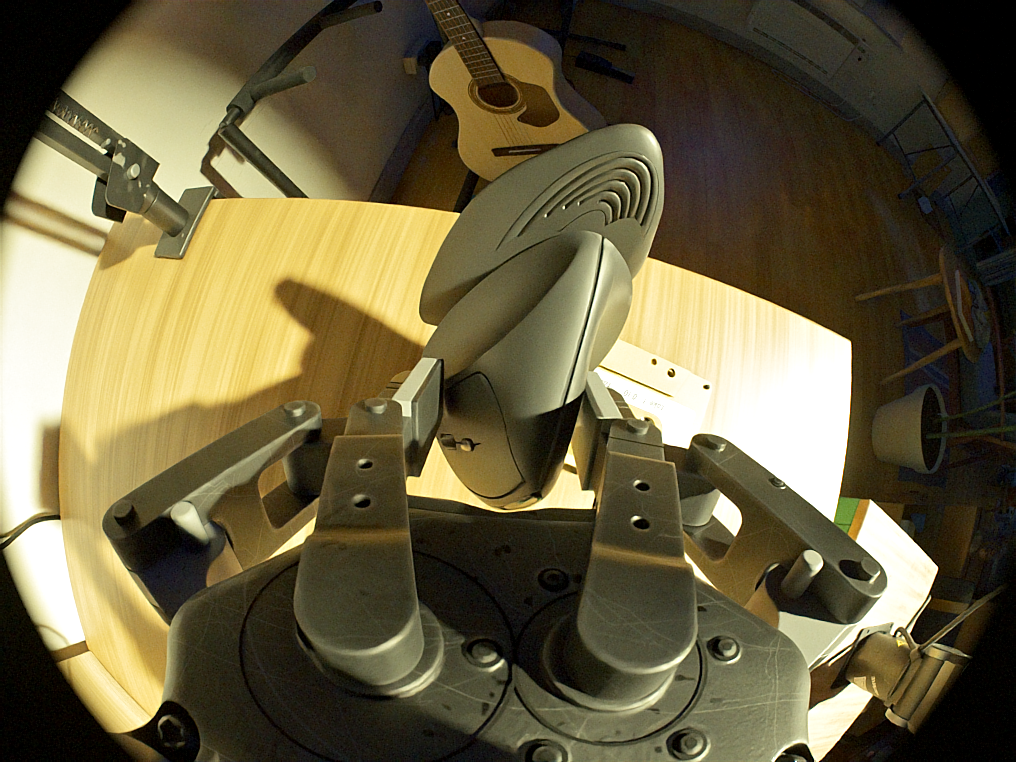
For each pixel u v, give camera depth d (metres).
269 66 0.274
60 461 0.168
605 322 0.120
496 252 0.112
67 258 0.163
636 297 0.197
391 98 0.793
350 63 0.556
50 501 0.152
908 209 1.135
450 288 0.125
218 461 0.054
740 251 1.011
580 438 0.107
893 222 1.097
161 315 0.193
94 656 0.122
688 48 1.208
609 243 0.102
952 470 0.895
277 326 0.192
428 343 0.145
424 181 1.026
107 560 0.158
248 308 0.194
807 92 1.229
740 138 1.100
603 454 0.087
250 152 0.321
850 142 1.178
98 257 0.215
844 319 0.989
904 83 0.641
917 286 0.678
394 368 0.189
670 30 1.237
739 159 1.078
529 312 0.102
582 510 0.059
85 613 0.138
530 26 0.484
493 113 0.664
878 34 0.487
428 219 0.203
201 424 0.182
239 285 0.196
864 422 0.932
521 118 0.678
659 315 0.196
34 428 0.137
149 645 0.147
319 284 0.196
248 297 0.195
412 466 0.095
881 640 0.169
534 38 0.484
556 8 1.235
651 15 1.262
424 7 0.676
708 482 0.075
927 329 1.007
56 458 0.174
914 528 0.628
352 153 0.741
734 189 1.051
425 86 0.946
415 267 0.198
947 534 0.651
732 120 1.117
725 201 1.040
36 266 0.115
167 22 0.121
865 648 0.179
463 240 0.110
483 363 0.110
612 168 0.085
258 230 0.202
